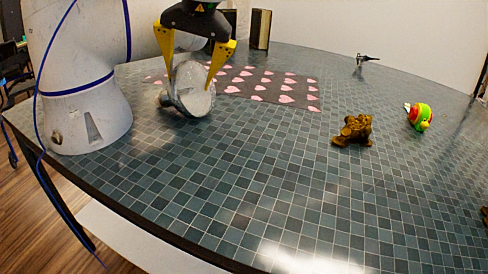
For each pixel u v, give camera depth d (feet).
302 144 1.380
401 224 0.865
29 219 3.038
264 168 1.177
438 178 1.131
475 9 2.353
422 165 1.243
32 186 3.704
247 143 1.356
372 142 1.413
